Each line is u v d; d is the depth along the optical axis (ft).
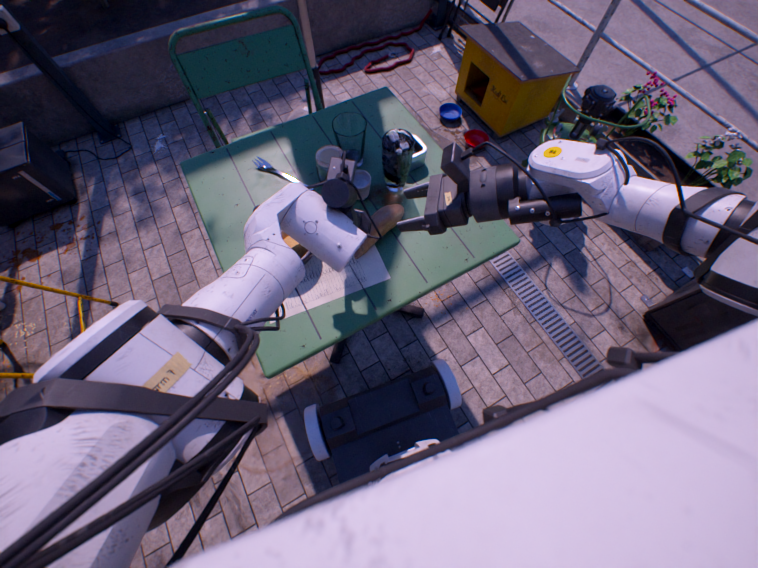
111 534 0.466
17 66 5.766
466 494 0.176
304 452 4.117
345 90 7.015
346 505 0.190
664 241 1.199
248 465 4.048
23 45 4.739
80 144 6.312
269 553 0.173
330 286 2.448
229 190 2.821
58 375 0.594
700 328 4.177
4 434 0.521
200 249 5.336
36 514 0.411
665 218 1.165
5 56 5.901
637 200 1.232
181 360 0.724
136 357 0.657
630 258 5.337
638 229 1.273
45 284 5.051
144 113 6.642
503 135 6.287
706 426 0.174
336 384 4.468
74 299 4.950
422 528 0.164
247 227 1.172
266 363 2.207
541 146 1.492
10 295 4.968
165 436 0.414
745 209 1.022
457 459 0.201
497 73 5.604
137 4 6.690
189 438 0.699
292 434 4.202
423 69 7.343
